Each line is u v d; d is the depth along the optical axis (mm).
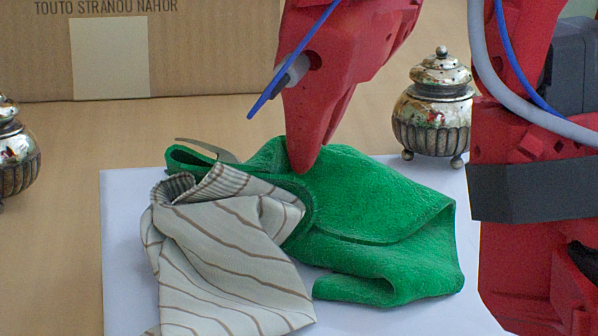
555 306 445
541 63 423
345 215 607
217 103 849
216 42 851
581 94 436
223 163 583
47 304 576
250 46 855
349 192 610
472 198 456
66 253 627
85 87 848
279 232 588
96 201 689
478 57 418
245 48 855
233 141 779
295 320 547
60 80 845
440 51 723
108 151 762
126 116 823
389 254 585
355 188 609
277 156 602
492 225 464
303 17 538
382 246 597
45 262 617
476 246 634
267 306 566
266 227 587
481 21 415
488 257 468
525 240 463
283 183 598
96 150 764
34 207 681
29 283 596
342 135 789
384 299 567
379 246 597
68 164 741
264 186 591
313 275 603
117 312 568
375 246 596
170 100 855
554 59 426
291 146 597
